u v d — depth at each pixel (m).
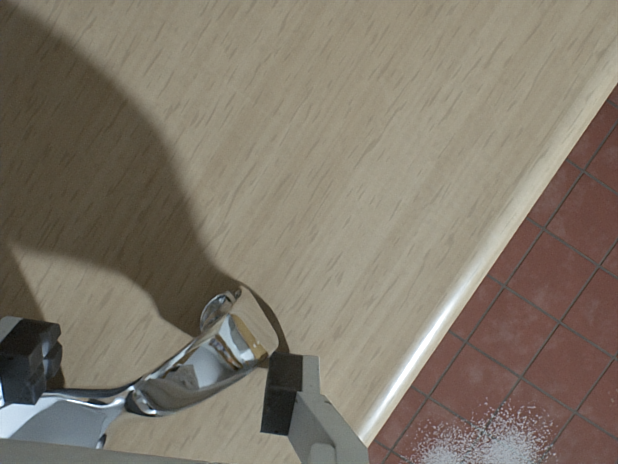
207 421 0.156
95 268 0.152
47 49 0.146
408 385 0.161
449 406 1.101
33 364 0.129
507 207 0.152
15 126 0.148
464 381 1.096
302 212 0.151
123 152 0.149
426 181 0.150
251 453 0.157
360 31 0.146
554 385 1.099
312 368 0.139
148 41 0.146
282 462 0.158
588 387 1.100
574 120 0.150
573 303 1.085
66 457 0.094
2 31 0.146
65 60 0.147
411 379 0.160
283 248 0.152
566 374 1.097
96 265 0.152
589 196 1.063
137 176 0.150
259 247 0.152
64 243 0.151
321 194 0.151
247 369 0.119
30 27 0.146
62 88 0.147
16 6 0.145
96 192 0.150
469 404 1.101
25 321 0.138
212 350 0.115
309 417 0.125
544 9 0.146
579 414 1.107
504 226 0.153
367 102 0.148
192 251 0.152
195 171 0.150
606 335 1.090
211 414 0.156
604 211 1.066
